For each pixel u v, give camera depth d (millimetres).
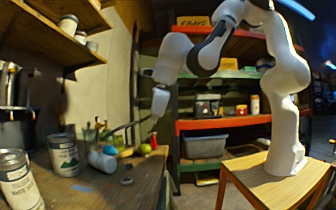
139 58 2534
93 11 492
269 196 192
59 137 276
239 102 2399
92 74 994
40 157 287
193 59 320
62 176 231
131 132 1984
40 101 436
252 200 225
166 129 2439
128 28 1808
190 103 2444
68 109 689
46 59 435
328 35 2030
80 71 819
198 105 1476
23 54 268
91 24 603
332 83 5250
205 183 1436
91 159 331
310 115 1248
